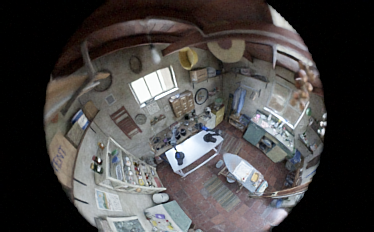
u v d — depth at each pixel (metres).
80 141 0.326
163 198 1.201
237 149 2.045
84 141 0.522
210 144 1.541
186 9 0.211
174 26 0.495
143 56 1.015
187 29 0.583
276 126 1.209
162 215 0.610
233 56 0.484
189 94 1.784
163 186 1.693
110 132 1.260
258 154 1.658
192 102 1.956
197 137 1.736
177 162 1.351
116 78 0.938
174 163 1.395
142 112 1.551
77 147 0.265
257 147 1.751
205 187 1.519
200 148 1.528
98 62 0.566
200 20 0.343
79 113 0.416
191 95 1.831
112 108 1.121
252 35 0.174
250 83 1.636
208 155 2.183
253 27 0.125
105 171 0.489
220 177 1.619
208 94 2.287
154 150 1.628
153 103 1.590
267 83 1.060
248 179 0.813
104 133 1.168
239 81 1.902
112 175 0.720
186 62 1.072
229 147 2.178
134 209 0.544
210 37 0.406
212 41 0.461
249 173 0.881
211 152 2.230
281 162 1.023
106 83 0.856
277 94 1.639
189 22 0.334
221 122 2.980
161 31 0.580
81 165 0.277
